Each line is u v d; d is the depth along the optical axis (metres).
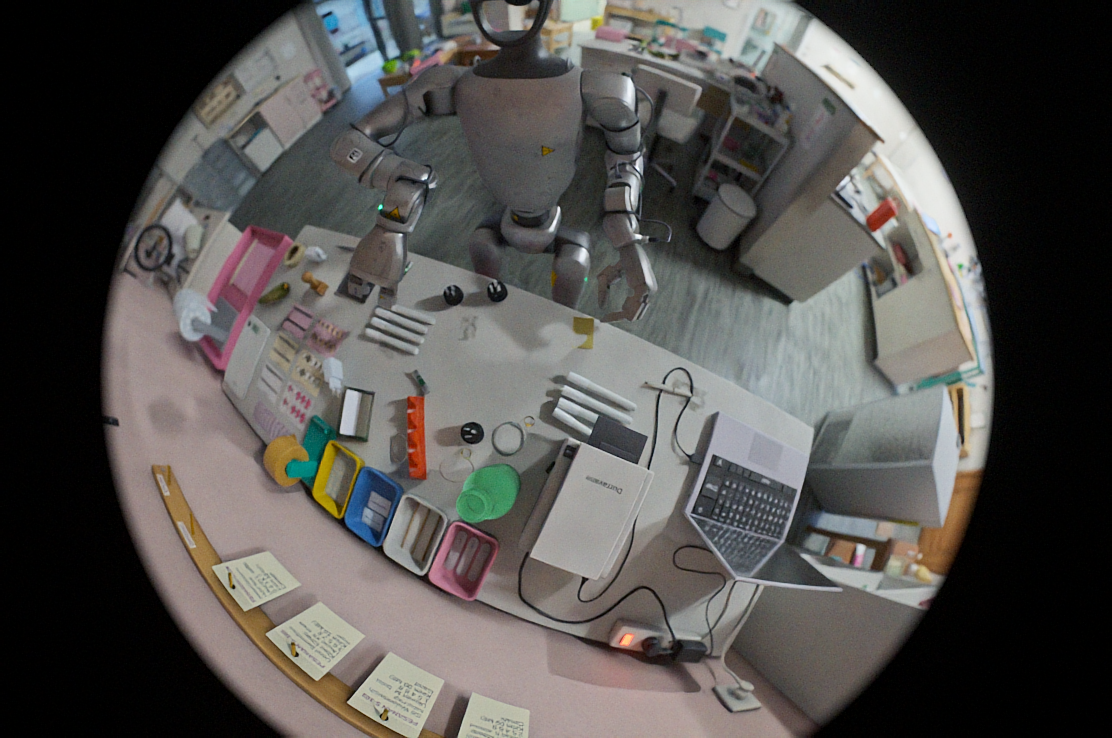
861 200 0.717
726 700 0.224
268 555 0.219
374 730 0.092
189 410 0.322
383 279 0.363
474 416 0.518
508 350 0.546
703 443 0.505
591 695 0.257
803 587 0.236
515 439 0.509
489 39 0.197
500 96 0.285
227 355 0.550
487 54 1.705
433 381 0.532
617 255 1.469
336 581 0.294
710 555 0.451
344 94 2.372
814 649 0.231
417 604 0.354
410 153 1.738
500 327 0.557
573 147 0.382
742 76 0.928
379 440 0.505
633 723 0.197
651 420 0.516
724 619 0.410
